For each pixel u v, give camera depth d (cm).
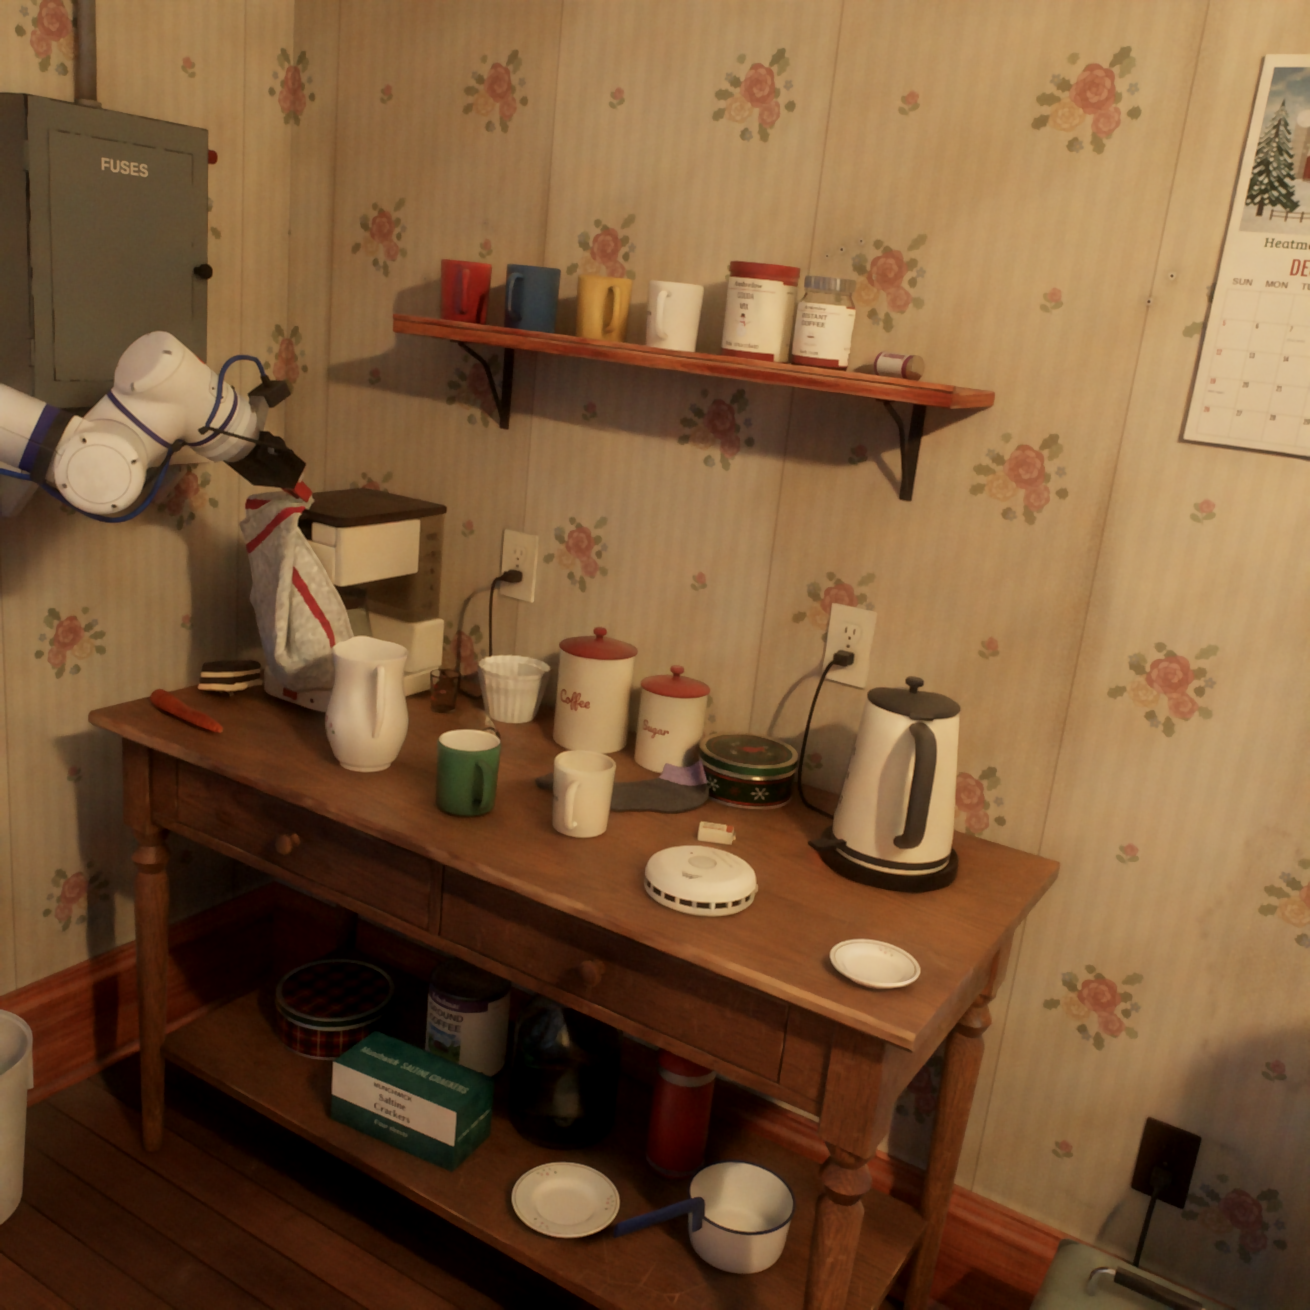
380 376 222.6
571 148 194.2
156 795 191.2
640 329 193.6
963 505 172.1
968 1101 178.1
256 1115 222.8
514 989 231.2
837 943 143.7
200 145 195.7
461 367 212.9
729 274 173.1
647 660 203.7
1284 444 149.6
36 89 183.7
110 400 165.9
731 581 193.1
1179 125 150.3
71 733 213.2
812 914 150.0
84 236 182.9
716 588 194.7
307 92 219.8
